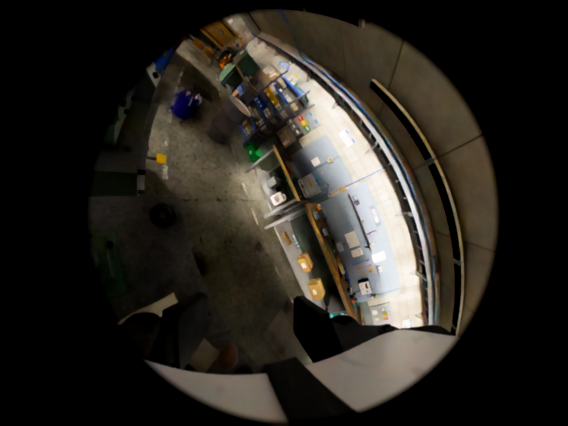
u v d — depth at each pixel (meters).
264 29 1.915
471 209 0.535
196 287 0.248
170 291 0.186
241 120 1.480
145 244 0.174
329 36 0.836
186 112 0.990
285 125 2.306
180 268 0.234
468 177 0.490
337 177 1.973
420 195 1.386
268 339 1.010
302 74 1.953
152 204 0.215
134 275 0.128
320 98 1.898
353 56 0.901
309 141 2.129
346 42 0.752
